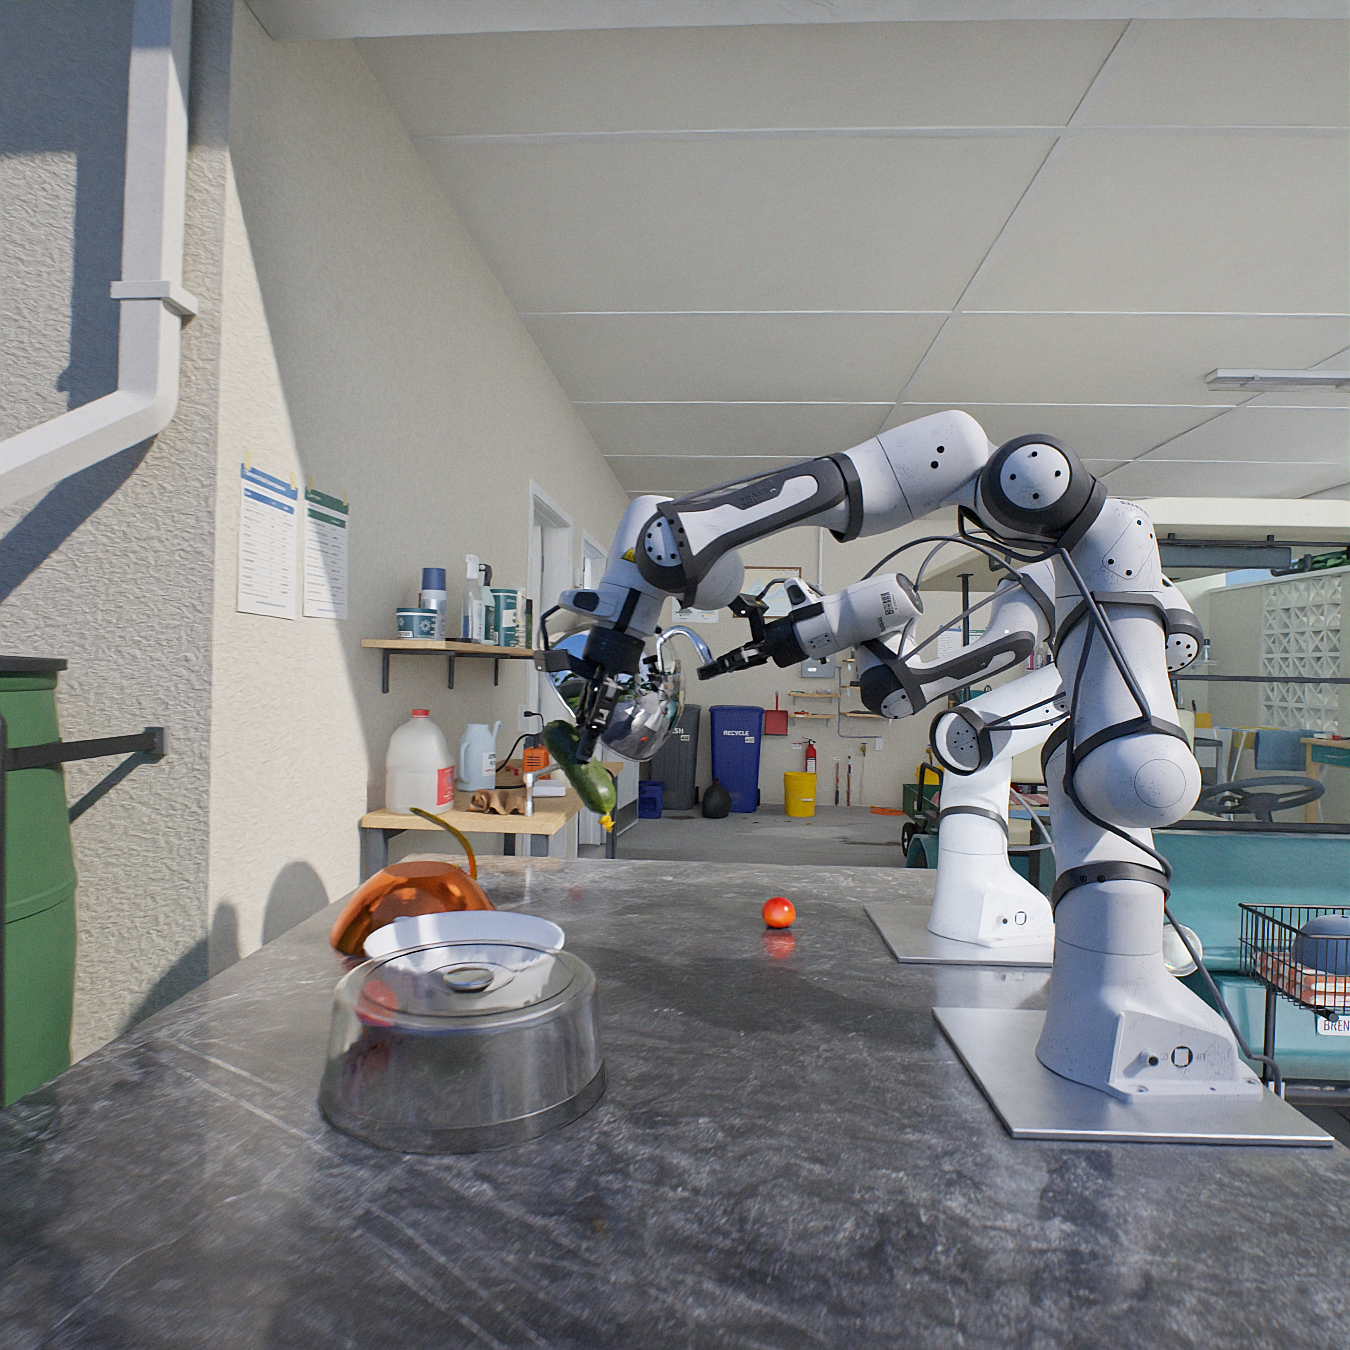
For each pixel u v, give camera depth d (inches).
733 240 116.94
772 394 182.64
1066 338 147.80
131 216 58.40
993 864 56.32
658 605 44.50
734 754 307.84
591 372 171.44
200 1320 22.59
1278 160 94.62
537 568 191.44
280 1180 28.98
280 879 71.24
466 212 110.98
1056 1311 23.67
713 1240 26.52
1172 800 33.48
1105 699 36.07
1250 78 81.65
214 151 61.13
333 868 80.91
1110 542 36.61
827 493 38.60
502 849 141.96
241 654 64.84
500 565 136.84
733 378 173.12
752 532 38.97
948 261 121.27
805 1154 31.43
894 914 61.92
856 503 39.08
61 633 62.03
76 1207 27.09
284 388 70.02
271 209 67.15
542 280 130.53
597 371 170.78
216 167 61.12
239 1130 32.01
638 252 120.99
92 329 61.80
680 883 71.06
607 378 174.84
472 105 89.30
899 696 50.36
